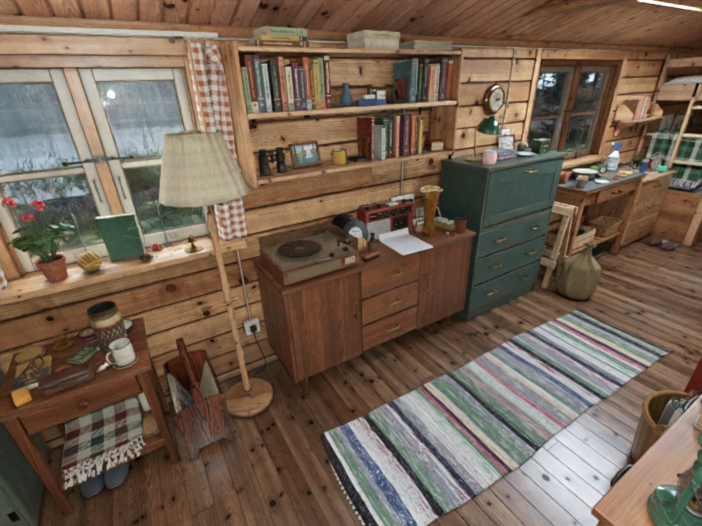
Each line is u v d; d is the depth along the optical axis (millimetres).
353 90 1944
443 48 1897
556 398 1970
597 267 2723
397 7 1645
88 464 1513
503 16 1974
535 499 1502
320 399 2026
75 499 1566
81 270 1535
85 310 1654
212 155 1363
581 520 1425
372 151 1953
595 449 1696
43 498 1575
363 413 1929
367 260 1912
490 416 1878
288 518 1468
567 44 2679
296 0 1431
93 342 1589
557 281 3107
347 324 1964
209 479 1628
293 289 1679
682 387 2016
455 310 2455
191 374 1649
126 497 1567
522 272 2794
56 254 1473
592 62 2941
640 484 758
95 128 1450
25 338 1571
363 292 1939
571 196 2898
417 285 2151
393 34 1751
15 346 1563
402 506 1490
